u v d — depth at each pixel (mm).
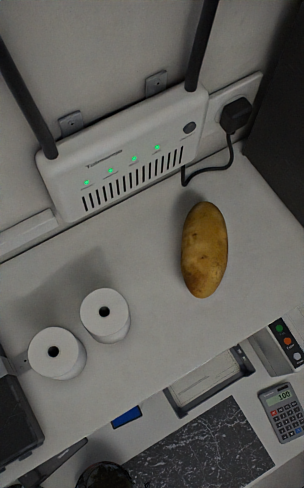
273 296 624
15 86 328
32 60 355
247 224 660
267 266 638
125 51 402
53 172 437
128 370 588
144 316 612
